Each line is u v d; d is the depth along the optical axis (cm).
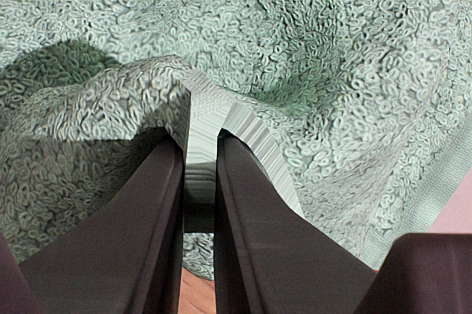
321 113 16.2
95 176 14.2
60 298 7.8
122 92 13.8
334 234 18.7
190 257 16.6
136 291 8.4
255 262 9.0
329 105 16.1
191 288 22.6
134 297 8.2
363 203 18.4
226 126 13.9
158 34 16.8
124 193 11.1
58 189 14.3
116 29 16.5
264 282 8.5
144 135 14.0
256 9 16.8
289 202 15.3
